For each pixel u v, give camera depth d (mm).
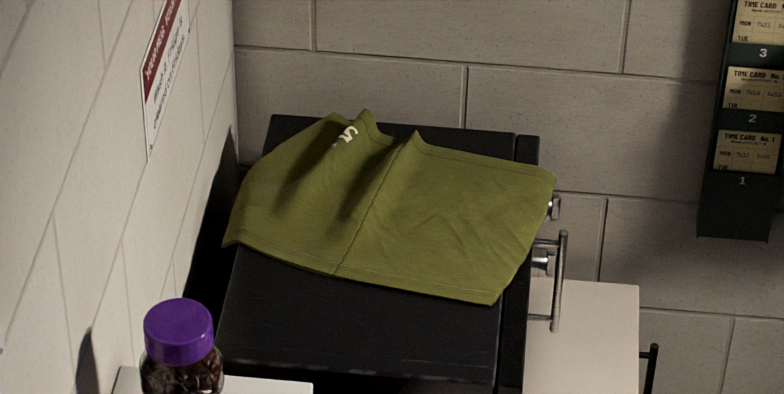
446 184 2337
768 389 2769
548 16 2397
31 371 1558
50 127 1559
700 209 2536
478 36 2429
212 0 2292
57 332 1637
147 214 1995
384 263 2222
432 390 2095
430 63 2464
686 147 2504
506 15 2403
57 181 1597
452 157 2379
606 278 2666
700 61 2414
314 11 2433
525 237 2264
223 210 2504
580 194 2575
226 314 2158
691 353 2740
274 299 2179
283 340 2126
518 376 2089
